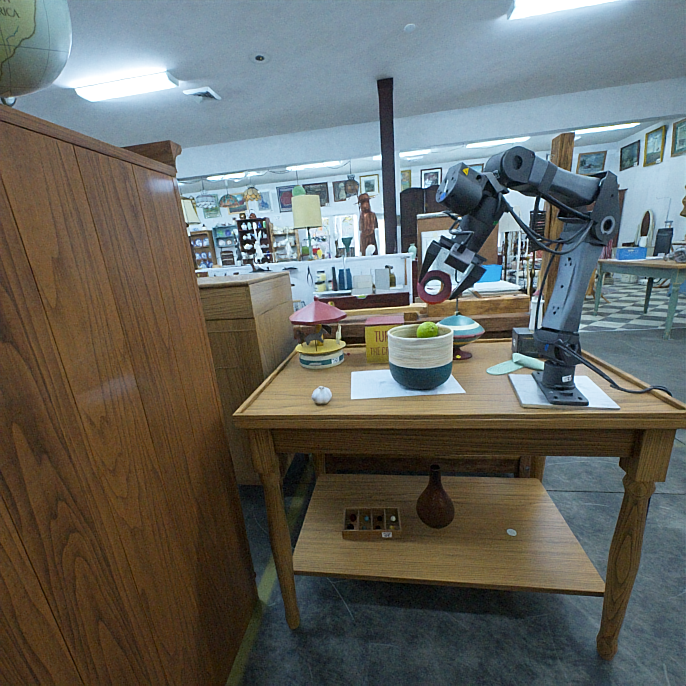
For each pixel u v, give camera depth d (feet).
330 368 3.786
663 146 21.713
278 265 12.316
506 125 18.793
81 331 1.808
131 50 11.483
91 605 1.809
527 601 3.619
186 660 2.573
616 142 26.230
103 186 1.980
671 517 4.509
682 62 15.616
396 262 11.718
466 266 2.017
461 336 3.515
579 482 5.277
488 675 3.032
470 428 2.494
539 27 12.093
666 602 3.499
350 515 4.098
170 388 2.503
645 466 2.451
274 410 2.861
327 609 3.708
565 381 2.608
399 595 3.793
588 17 11.759
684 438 6.142
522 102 18.390
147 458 2.249
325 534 3.872
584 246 2.354
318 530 3.936
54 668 1.607
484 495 4.262
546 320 2.600
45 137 1.655
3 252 1.458
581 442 2.532
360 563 3.477
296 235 30.952
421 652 3.245
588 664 3.050
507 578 3.198
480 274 2.211
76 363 1.773
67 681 1.667
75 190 1.803
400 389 3.066
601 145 26.420
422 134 19.488
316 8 10.241
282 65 13.139
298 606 3.765
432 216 11.305
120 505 2.019
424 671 3.098
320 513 4.191
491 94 17.346
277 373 3.718
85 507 1.795
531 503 4.072
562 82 16.648
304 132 20.325
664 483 5.112
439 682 3.012
